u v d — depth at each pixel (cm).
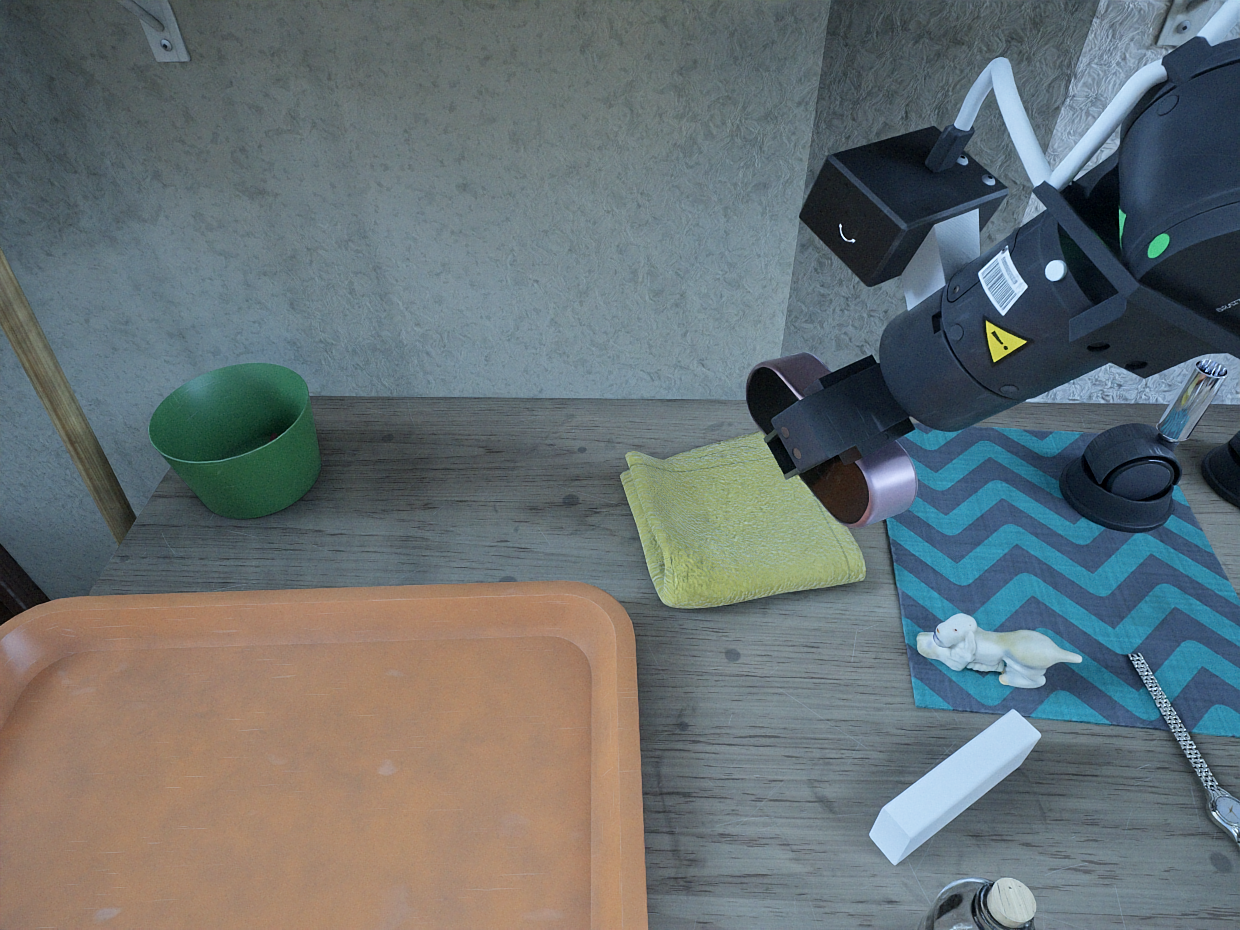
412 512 58.3
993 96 48.7
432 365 65.6
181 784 43.8
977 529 55.1
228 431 62.6
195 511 59.0
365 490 60.0
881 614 50.7
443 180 54.3
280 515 58.5
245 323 63.6
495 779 43.5
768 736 45.0
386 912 38.9
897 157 31.8
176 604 49.9
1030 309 26.9
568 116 50.9
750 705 46.4
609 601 49.0
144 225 57.9
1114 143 50.3
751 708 46.3
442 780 43.5
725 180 53.3
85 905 39.5
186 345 65.5
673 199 54.4
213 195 56.0
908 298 32.9
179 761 44.8
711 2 45.9
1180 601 50.4
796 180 53.0
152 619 50.0
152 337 65.1
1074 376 28.6
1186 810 41.4
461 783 43.4
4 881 40.5
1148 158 23.2
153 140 53.4
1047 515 55.8
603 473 60.5
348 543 56.3
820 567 50.6
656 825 41.7
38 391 60.0
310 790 43.3
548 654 49.0
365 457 62.6
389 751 44.8
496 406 66.6
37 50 49.8
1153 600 50.5
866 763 43.8
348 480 60.9
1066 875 39.4
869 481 37.5
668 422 64.5
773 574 50.4
